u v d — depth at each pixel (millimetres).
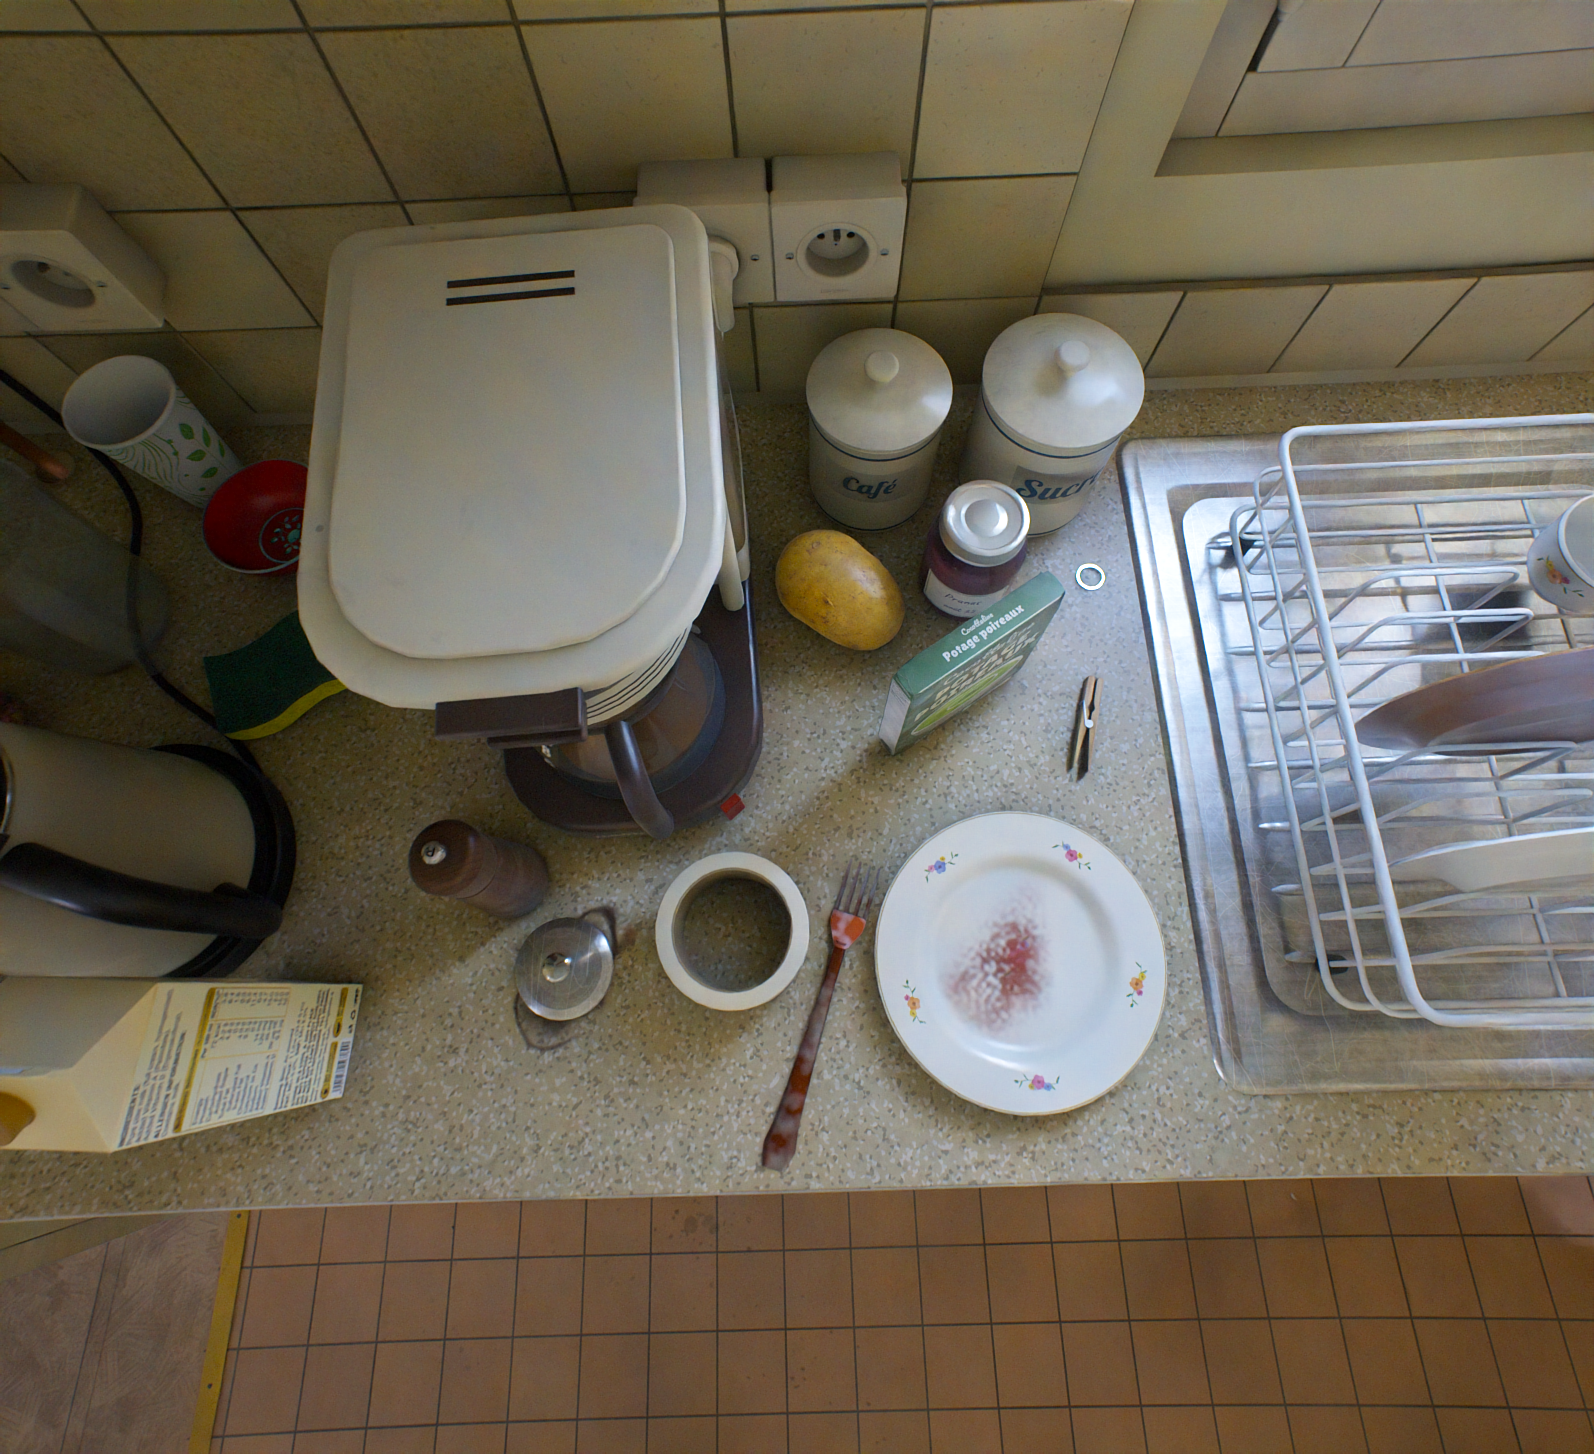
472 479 391
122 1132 415
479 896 557
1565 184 608
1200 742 668
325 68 493
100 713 699
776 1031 613
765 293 605
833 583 644
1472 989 614
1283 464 612
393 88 504
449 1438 1288
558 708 364
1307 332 718
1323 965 597
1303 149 593
